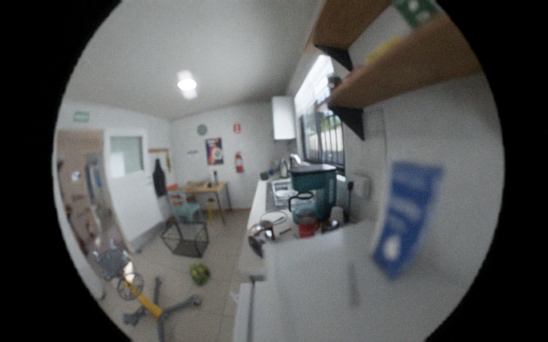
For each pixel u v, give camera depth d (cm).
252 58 111.6
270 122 267.3
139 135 137.8
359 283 13.4
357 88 28.6
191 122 251.1
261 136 269.7
